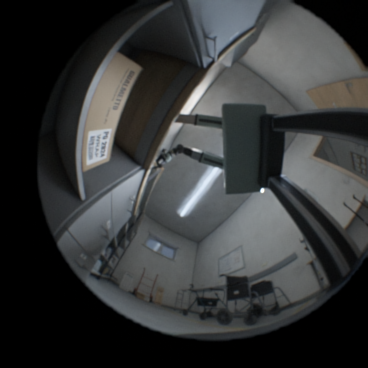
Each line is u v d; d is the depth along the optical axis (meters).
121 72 0.128
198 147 2.780
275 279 0.844
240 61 2.008
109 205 0.300
